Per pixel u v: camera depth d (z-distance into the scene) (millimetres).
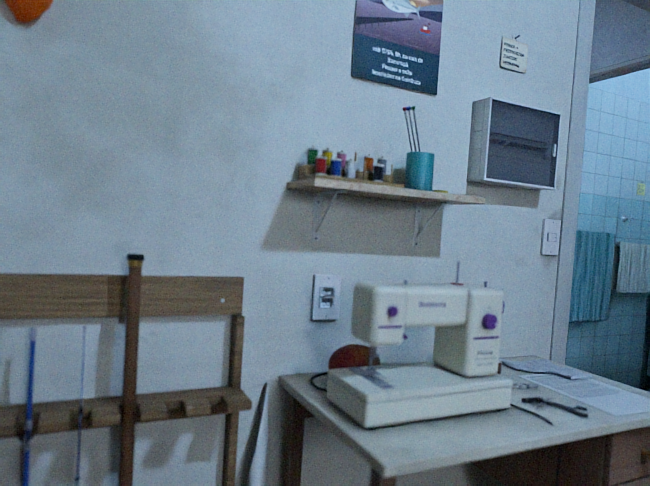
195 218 1129
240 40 1150
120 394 1081
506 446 916
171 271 1113
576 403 1173
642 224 3817
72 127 1008
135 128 1061
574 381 1354
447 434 941
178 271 1120
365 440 889
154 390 1113
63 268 1017
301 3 1210
